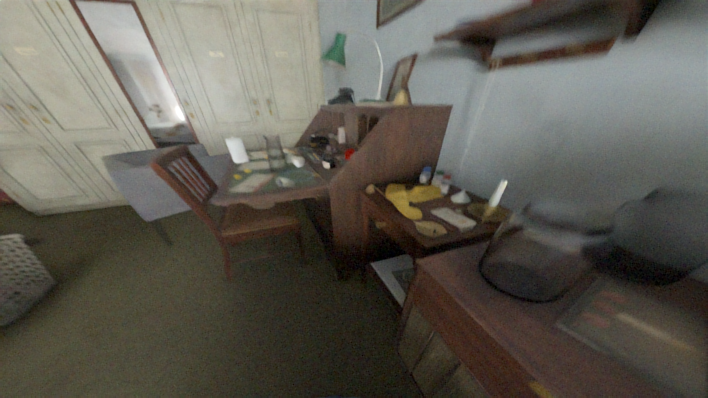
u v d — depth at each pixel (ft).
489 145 2.284
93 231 5.726
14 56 4.631
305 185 2.737
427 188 2.526
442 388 1.596
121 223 6.086
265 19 5.506
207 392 2.480
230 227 3.438
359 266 3.925
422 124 2.587
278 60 6.080
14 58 4.647
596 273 1.302
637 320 1.010
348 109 3.442
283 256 4.642
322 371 2.649
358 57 4.398
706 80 1.118
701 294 1.151
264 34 5.668
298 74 6.424
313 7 5.662
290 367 2.696
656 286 1.205
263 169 3.440
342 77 5.377
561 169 1.767
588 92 1.520
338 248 3.447
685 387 0.776
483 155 2.375
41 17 4.435
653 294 1.157
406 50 3.081
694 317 1.018
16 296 3.391
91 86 5.254
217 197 2.451
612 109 1.437
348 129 3.976
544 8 1.283
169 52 5.327
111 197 6.811
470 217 2.050
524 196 2.083
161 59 5.335
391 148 2.650
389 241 3.761
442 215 1.976
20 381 2.617
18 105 5.067
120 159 5.245
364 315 3.328
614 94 1.413
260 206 3.936
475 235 1.785
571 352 0.903
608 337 0.942
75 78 5.090
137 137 6.121
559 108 1.686
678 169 1.259
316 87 6.784
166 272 4.270
